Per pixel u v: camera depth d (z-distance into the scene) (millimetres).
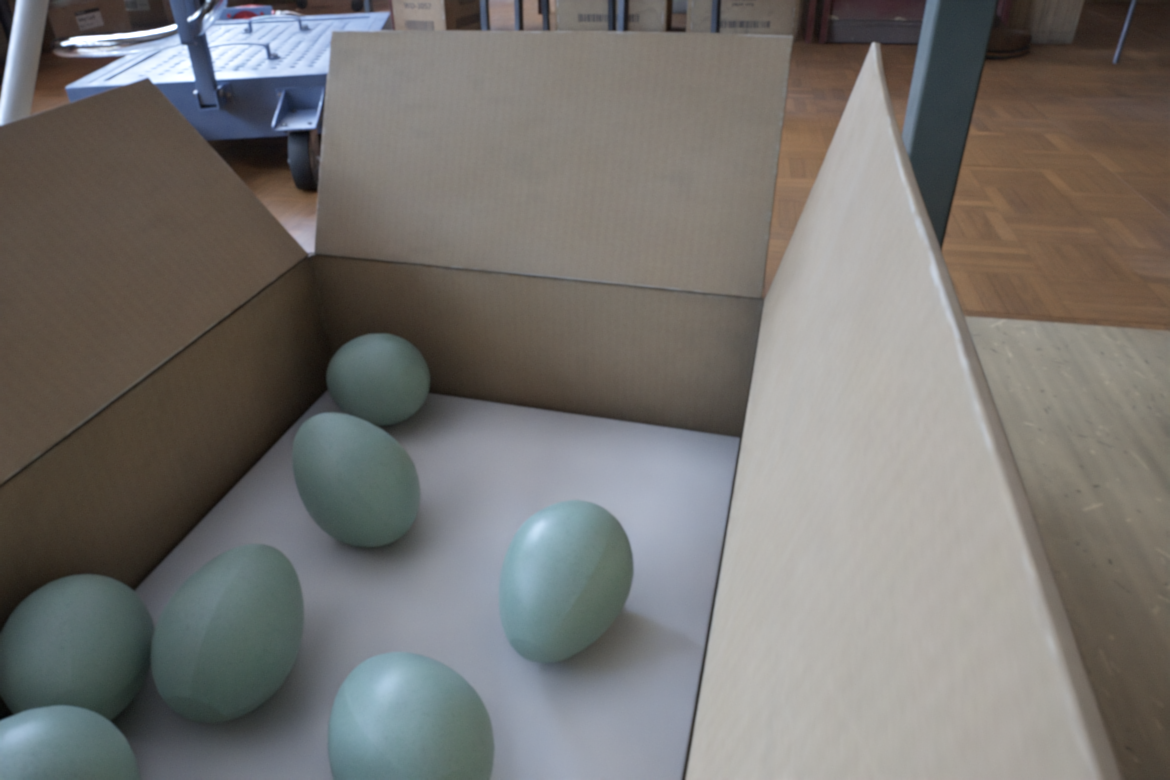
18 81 486
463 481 479
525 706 347
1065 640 84
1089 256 1146
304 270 532
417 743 272
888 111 267
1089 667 304
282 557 362
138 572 418
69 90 1470
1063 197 1354
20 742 221
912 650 114
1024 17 2509
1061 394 463
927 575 118
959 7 552
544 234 494
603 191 482
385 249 524
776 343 349
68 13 2935
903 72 2226
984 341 517
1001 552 100
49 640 311
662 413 522
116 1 3176
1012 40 2336
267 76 1491
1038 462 410
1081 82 2074
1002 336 522
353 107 522
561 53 480
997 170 1484
